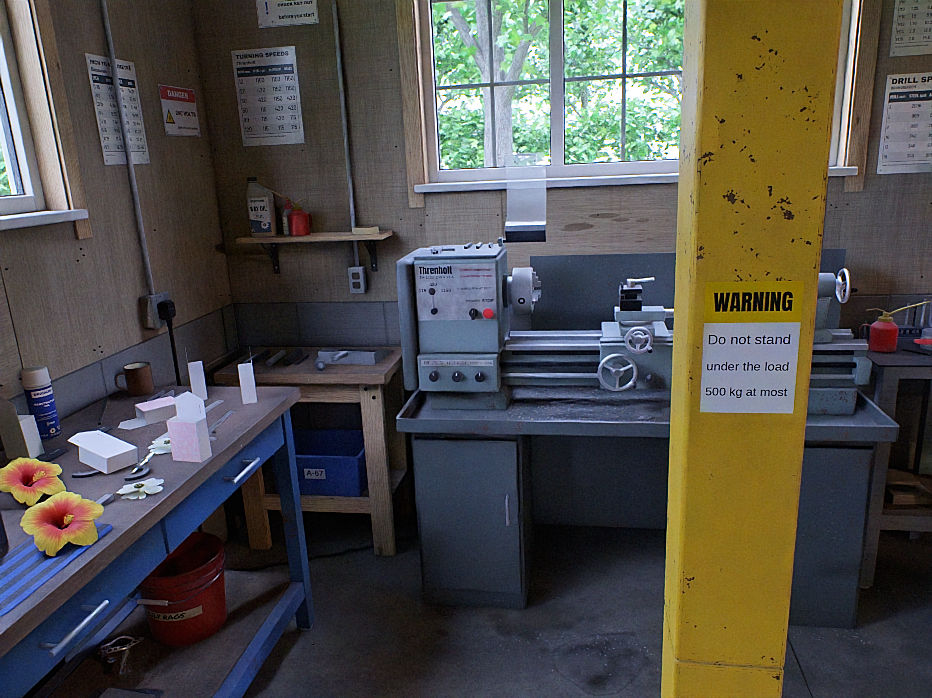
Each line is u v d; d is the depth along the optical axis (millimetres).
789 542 497
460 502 2438
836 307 2578
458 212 2859
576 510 2829
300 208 2856
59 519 1403
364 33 2729
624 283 2678
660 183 2704
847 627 2347
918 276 2645
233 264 3081
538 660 2273
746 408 475
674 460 539
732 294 456
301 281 3051
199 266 2865
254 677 2258
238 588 2393
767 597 511
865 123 2524
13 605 1193
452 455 2394
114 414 2121
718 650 529
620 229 2775
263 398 2202
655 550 2861
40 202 2126
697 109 432
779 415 473
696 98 432
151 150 2549
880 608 2444
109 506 1536
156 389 2345
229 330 3105
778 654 522
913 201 2579
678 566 519
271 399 2189
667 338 2307
